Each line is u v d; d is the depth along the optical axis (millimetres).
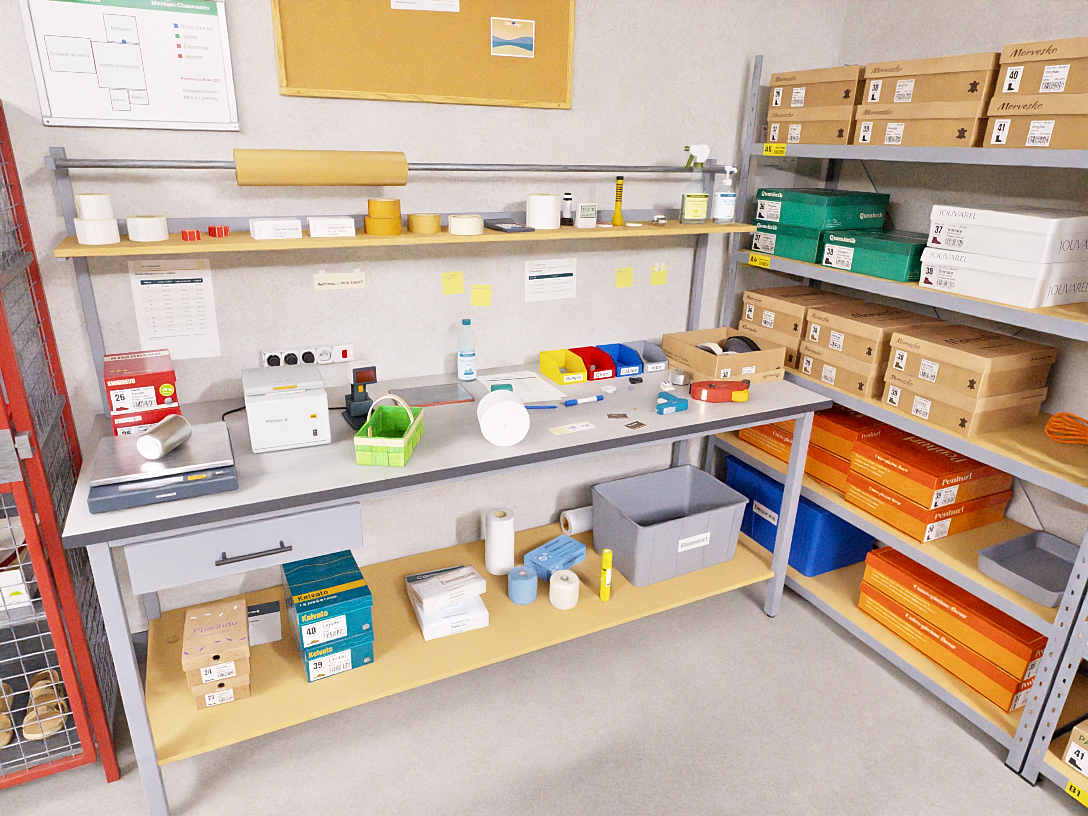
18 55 1728
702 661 2449
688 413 2195
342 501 1737
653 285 2788
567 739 2114
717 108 2649
